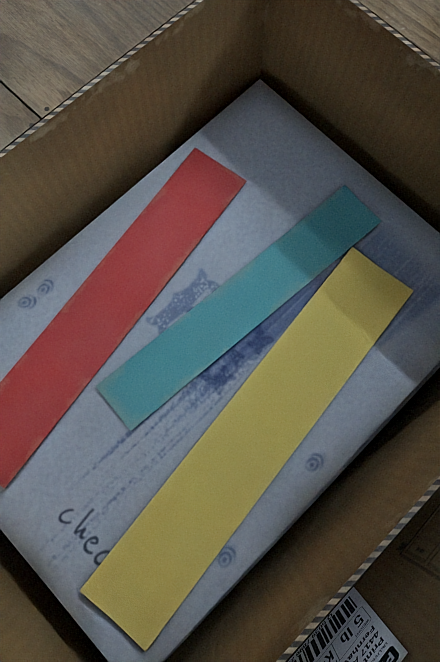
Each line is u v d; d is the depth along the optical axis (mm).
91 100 285
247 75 397
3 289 368
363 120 360
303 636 211
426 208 376
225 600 348
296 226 353
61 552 304
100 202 380
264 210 359
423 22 601
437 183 347
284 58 374
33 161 288
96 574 297
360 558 225
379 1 609
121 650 291
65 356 332
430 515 339
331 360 331
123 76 290
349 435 321
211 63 348
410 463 275
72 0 608
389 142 355
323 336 335
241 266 348
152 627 291
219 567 302
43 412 322
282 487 313
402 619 271
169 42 297
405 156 353
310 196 362
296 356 332
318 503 361
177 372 329
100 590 295
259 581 322
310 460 317
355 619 312
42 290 344
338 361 331
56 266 348
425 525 334
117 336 334
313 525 329
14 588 307
